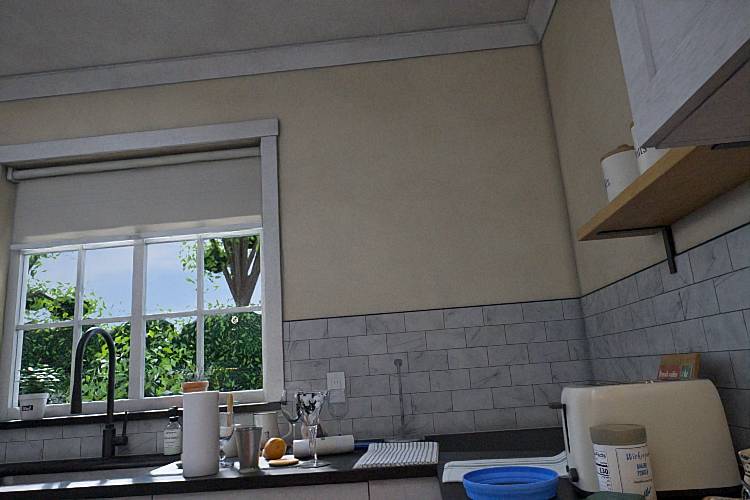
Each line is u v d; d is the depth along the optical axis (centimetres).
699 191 105.8
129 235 229.5
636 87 68.1
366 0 209.2
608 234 135.2
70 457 206.8
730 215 107.8
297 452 164.5
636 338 156.6
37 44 220.9
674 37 59.4
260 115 234.4
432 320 208.1
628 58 69.7
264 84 237.6
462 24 228.1
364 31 228.0
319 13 214.7
